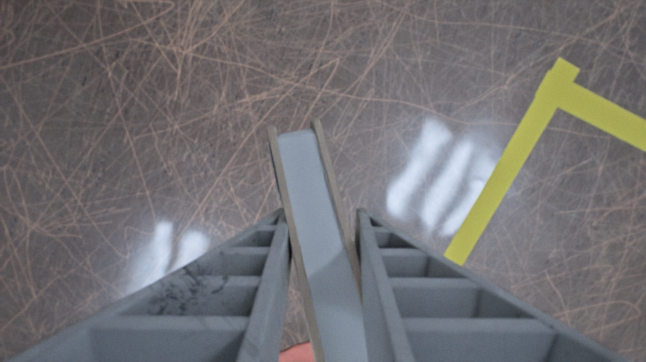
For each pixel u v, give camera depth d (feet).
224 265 0.305
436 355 0.221
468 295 0.262
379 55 1.202
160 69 1.155
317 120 0.408
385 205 1.345
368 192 1.325
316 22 1.158
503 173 1.351
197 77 1.171
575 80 1.282
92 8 1.093
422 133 1.285
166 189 1.258
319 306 0.335
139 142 1.209
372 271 0.278
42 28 1.096
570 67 1.267
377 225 0.368
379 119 1.258
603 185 1.402
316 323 0.323
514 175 1.357
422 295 0.262
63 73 1.134
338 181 1.304
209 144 1.230
